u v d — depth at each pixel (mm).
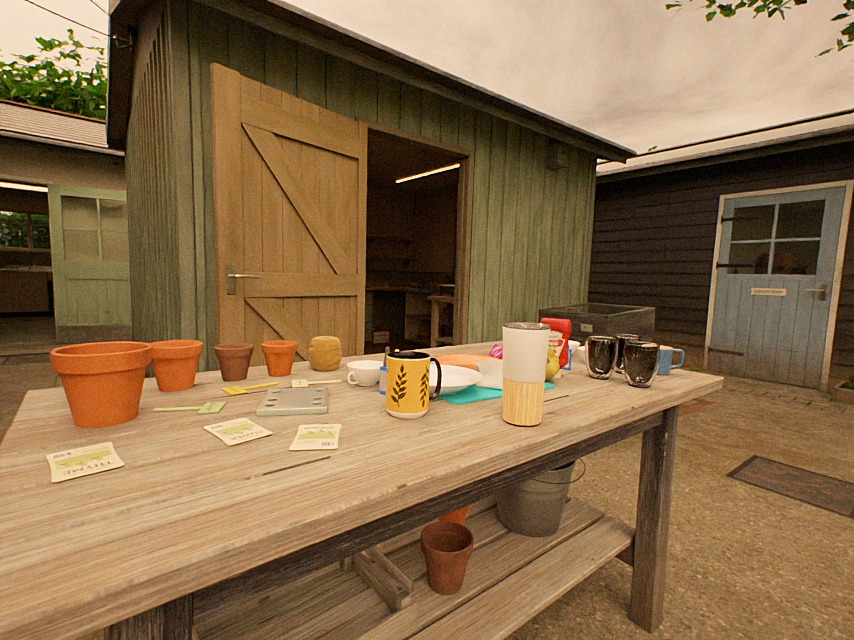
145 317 3802
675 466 2487
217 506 503
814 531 1893
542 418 852
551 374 1122
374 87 2944
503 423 815
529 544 1305
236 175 2205
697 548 1732
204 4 2057
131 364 741
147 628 456
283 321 2484
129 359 737
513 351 788
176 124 2239
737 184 4956
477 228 3677
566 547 1298
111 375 725
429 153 4722
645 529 1305
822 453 2776
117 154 5579
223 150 2146
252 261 2329
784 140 4288
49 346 5494
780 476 2412
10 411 3080
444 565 1064
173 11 2191
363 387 1038
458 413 866
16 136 5014
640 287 5840
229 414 818
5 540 437
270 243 2400
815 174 4445
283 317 2482
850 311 4277
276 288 2431
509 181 3869
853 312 4260
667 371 1284
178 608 472
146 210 3431
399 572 999
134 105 3773
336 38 2427
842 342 4326
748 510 2039
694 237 5315
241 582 527
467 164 3539
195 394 942
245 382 1053
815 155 4434
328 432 731
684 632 1320
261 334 2405
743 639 1307
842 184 4284
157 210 2986
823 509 2082
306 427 754
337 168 2708
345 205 2780
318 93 2706
